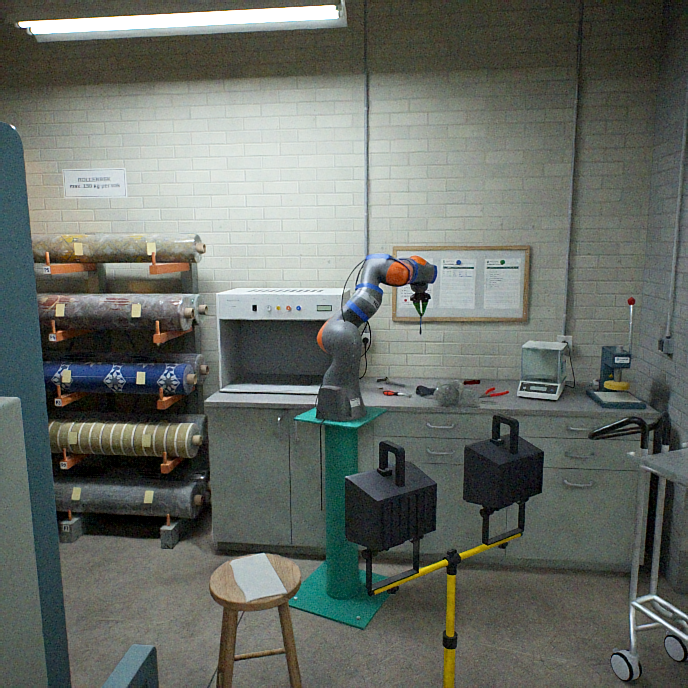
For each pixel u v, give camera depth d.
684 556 2.953
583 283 3.522
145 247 3.486
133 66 3.628
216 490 3.315
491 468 1.514
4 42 3.698
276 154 3.612
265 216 3.680
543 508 3.112
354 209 3.610
